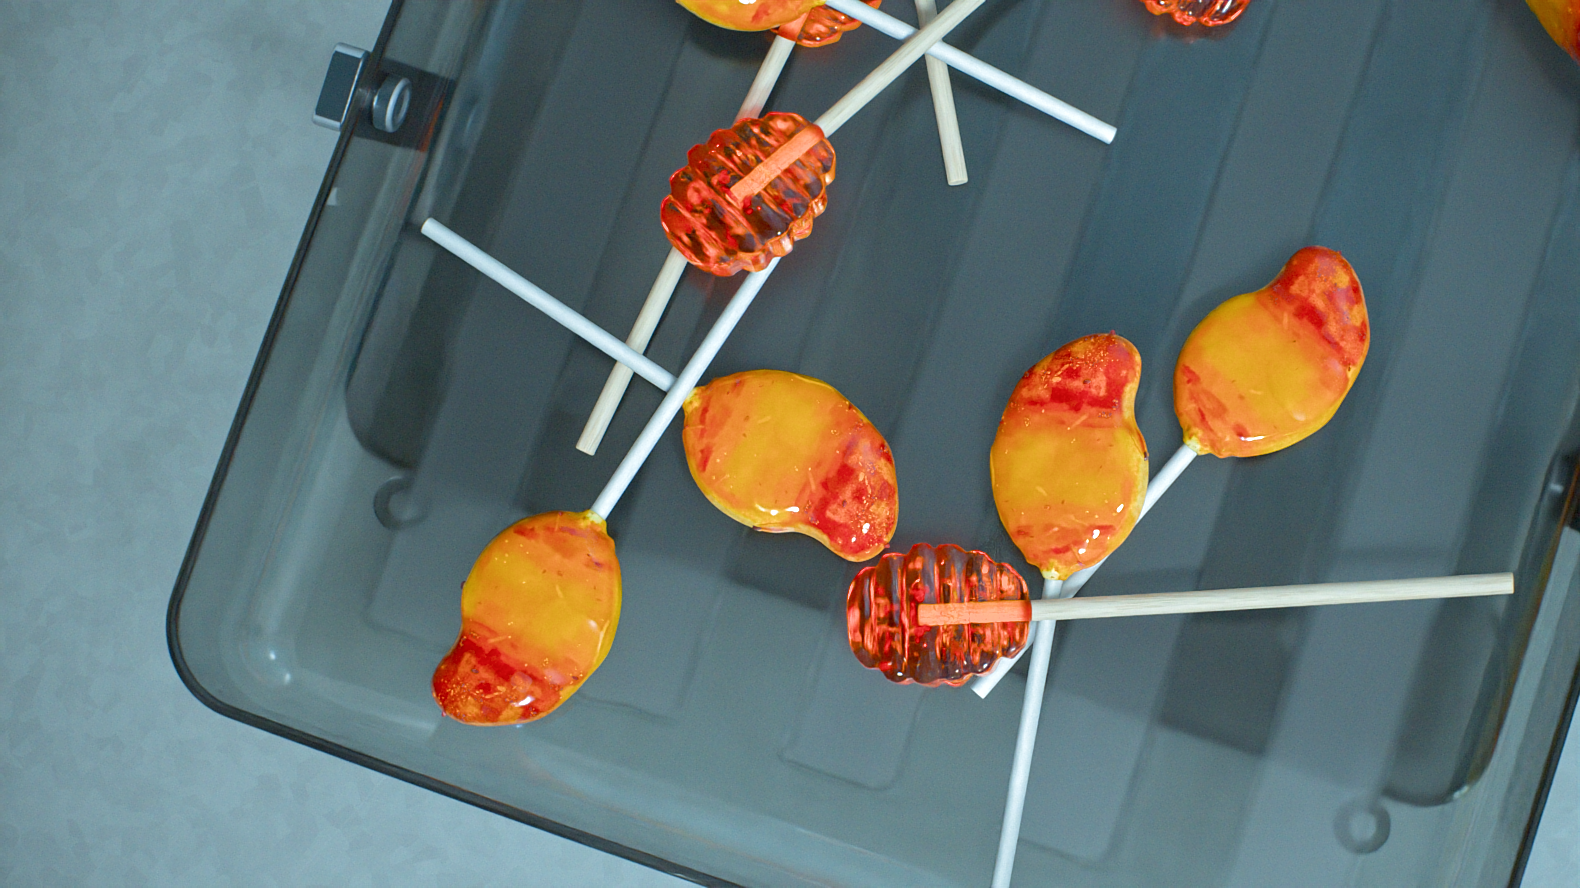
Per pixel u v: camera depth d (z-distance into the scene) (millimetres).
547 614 534
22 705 608
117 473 616
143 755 607
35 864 603
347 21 630
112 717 608
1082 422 538
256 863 604
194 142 626
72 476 615
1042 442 540
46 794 605
